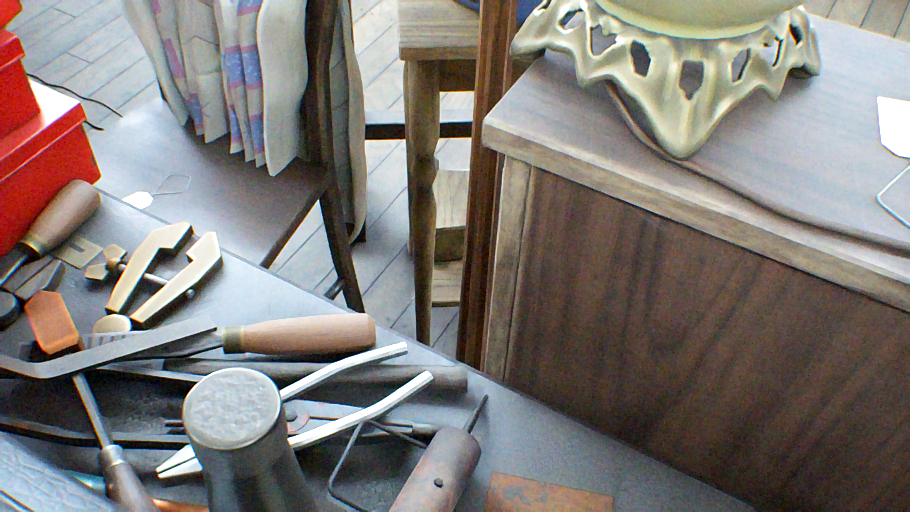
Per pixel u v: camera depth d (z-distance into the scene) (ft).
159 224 2.189
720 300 1.591
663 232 1.551
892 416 1.567
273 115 3.538
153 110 4.054
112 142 3.899
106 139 3.911
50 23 7.063
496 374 2.129
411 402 1.869
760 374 1.666
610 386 1.930
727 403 1.770
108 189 3.703
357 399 1.870
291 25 3.256
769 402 1.705
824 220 1.399
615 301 1.736
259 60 3.462
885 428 1.595
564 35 1.546
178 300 2.008
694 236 1.521
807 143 1.549
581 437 1.826
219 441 0.724
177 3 3.508
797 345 1.569
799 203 1.448
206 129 3.873
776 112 1.605
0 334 1.953
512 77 3.342
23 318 1.984
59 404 1.839
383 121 5.151
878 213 1.438
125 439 1.715
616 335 1.804
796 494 1.853
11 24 7.038
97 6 7.243
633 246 1.611
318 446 1.793
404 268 5.455
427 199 3.776
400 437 1.703
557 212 1.652
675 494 1.747
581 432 1.833
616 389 1.926
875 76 1.687
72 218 2.109
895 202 1.456
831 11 7.533
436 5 3.293
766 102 1.623
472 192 2.957
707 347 1.690
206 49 3.628
